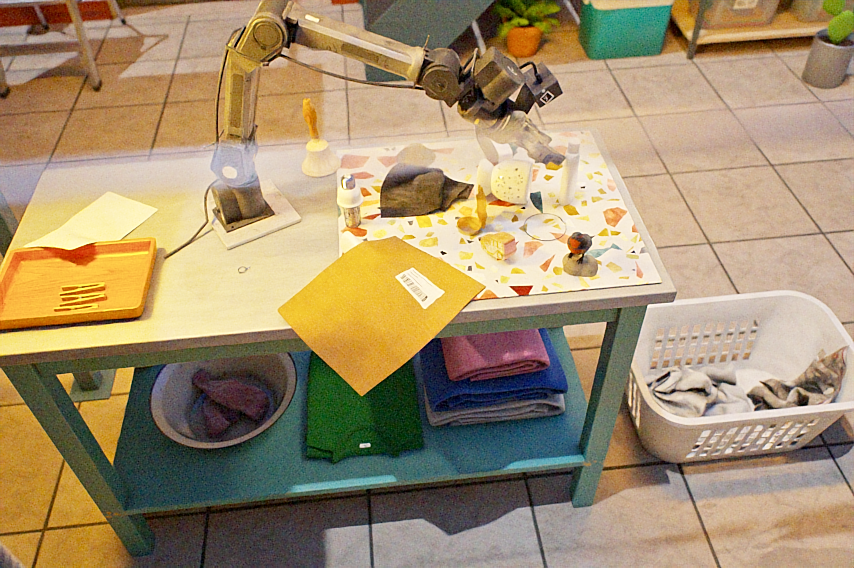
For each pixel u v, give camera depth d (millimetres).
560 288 1255
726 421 1685
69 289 1274
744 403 1966
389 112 3165
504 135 1228
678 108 3136
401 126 3085
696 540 1764
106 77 3442
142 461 1699
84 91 3355
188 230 1394
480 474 1666
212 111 3204
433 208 1396
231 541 1788
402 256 1290
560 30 3676
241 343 1226
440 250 1331
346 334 1217
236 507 1856
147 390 1846
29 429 2036
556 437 1720
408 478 1652
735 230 2565
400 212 1405
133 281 1289
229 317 1230
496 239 1273
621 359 1418
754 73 3329
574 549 1756
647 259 1302
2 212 1664
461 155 140
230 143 1266
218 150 1272
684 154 2895
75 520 1839
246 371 1859
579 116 3109
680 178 2784
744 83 3269
